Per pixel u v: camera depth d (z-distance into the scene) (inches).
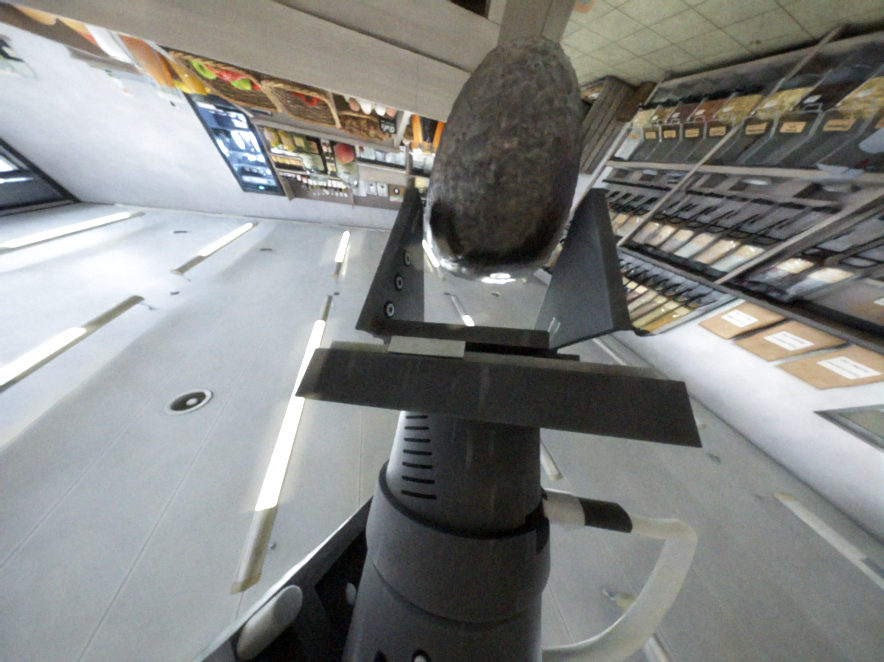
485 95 2.29
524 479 2.12
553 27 32.83
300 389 1.98
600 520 2.40
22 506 31.71
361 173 131.11
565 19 32.40
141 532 31.58
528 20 28.04
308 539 33.71
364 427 48.68
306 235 138.25
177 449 40.02
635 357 88.62
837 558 43.31
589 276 2.44
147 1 19.66
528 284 133.25
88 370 48.79
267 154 112.09
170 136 108.20
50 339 53.25
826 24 40.89
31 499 32.38
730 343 61.10
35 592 26.53
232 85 29.50
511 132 2.30
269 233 130.83
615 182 83.32
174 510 33.85
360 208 157.37
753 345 56.25
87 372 48.41
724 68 53.79
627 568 37.05
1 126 95.50
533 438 2.37
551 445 52.49
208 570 29.88
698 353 72.17
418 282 3.66
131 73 85.87
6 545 28.85
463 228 2.94
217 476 37.91
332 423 48.24
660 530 2.37
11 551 28.55
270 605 2.11
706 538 42.40
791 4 38.63
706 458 56.58
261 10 21.13
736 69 52.08
